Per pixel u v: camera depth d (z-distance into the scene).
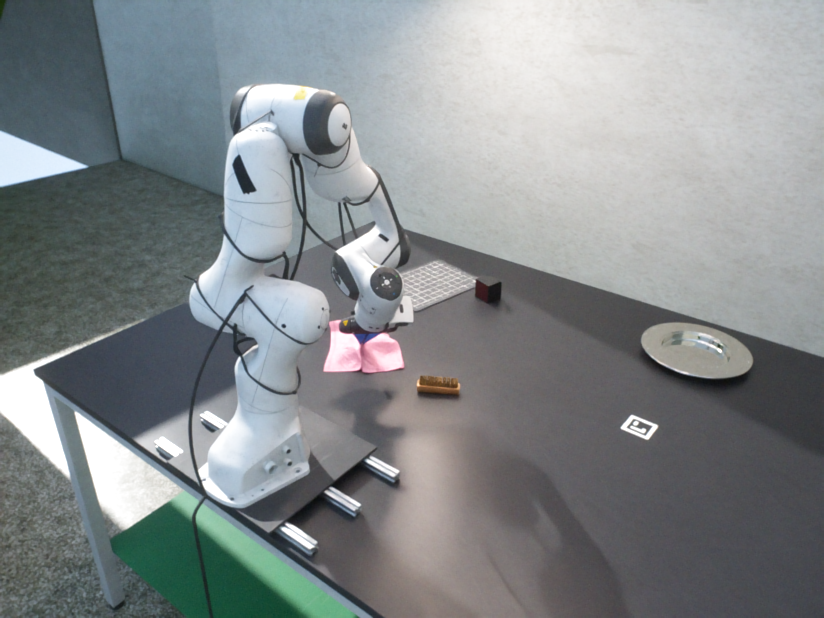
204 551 1.972
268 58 2.954
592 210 2.207
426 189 2.636
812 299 1.871
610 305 1.986
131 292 3.882
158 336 1.799
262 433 1.251
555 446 1.432
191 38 4.854
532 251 2.418
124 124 5.906
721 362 1.723
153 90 5.416
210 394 1.576
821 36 1.644
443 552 1.181
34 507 2.427
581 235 2.267
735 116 1.831
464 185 2.509
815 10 1.633
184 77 5.080
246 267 1.143
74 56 5.997
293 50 2.836
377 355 1.711
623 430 1.481
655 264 2.133
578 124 2.132
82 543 2.287
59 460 2.644
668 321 1.907
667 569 1.156
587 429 1.483
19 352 3.315
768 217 1.868
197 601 1.824
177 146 5.483
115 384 1.606
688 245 2.042
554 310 1.954
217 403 1.546
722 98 1.836
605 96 2.043
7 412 2.902
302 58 2.819
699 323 1.900
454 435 1.459
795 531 1.234
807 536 1.224
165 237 4.588
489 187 2.439
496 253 2.526
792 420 1.520
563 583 1.128
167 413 1.512
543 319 1.907
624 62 1.971
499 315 1.924
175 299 3.815
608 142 2.089
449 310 1.946
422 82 2.465
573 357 1.737
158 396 1.567
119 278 4.037
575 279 2.344
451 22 2.297
